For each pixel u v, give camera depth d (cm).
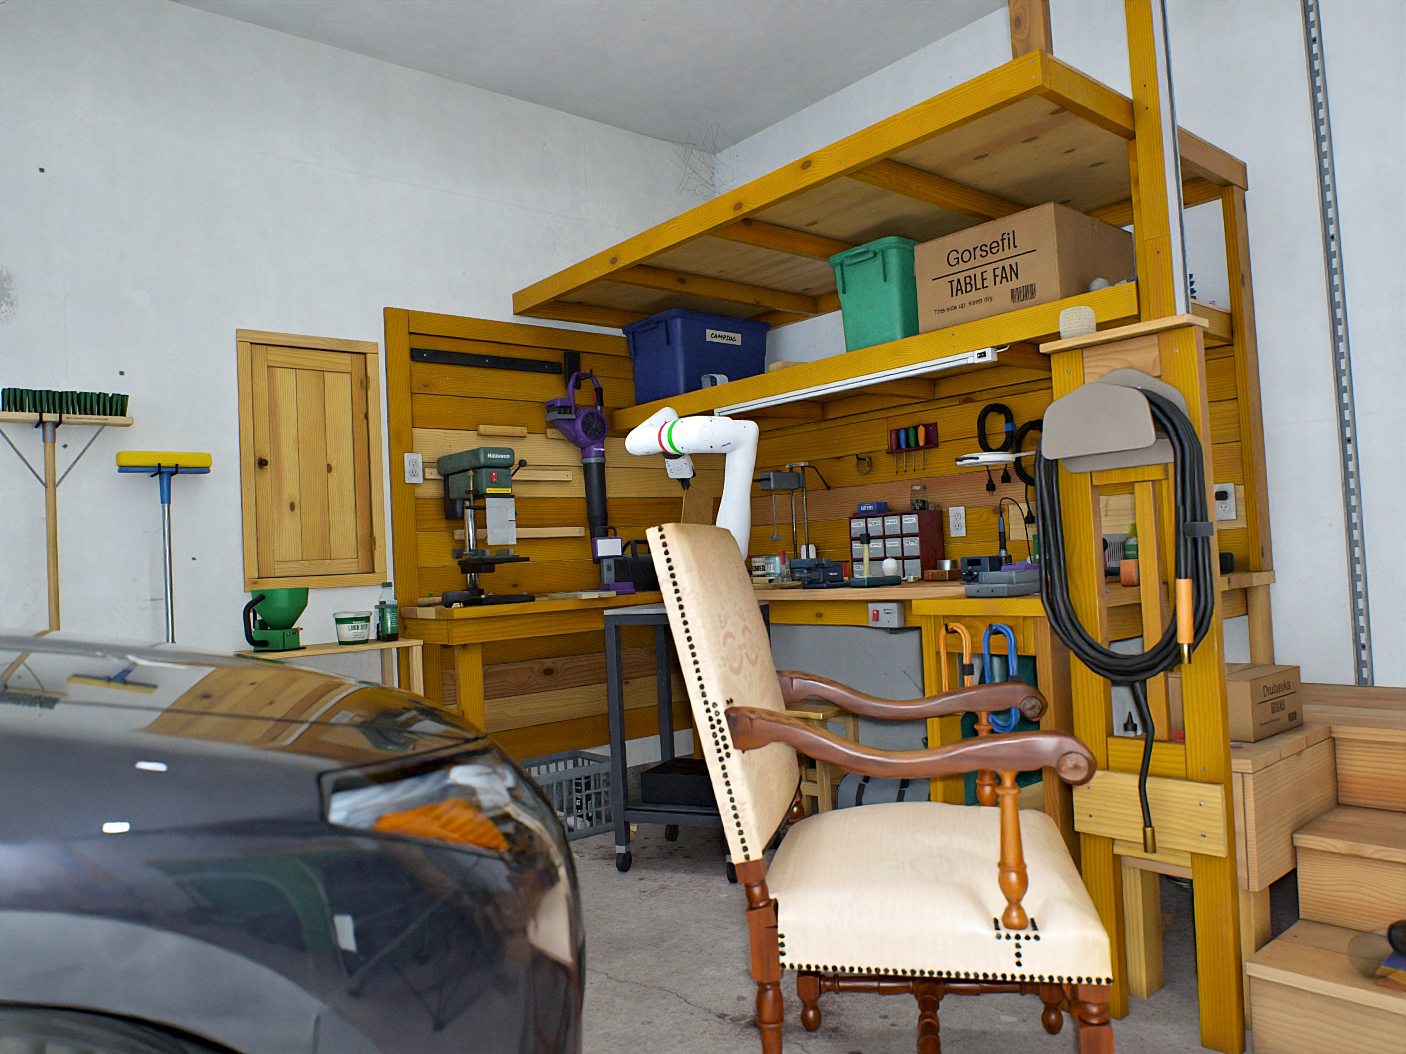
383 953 85.8
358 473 371.9
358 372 374.1
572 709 424.1
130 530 321.6
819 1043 208.9
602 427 425.2
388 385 378.8
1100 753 213.5
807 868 171.9
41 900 68.3
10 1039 71.8
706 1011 226.7
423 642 363.6
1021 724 332.1
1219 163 292.8
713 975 246.5
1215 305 315.0
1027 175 306.6
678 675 462.1
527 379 419.4
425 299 393.6
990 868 164.9
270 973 78.1
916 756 157.3
